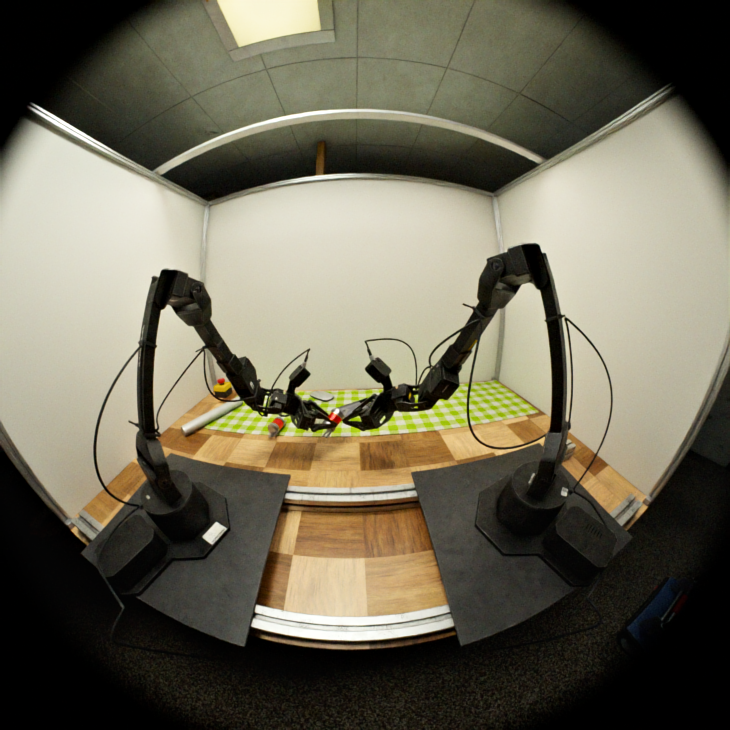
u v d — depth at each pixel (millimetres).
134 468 358
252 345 964
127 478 309
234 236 829
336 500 377
